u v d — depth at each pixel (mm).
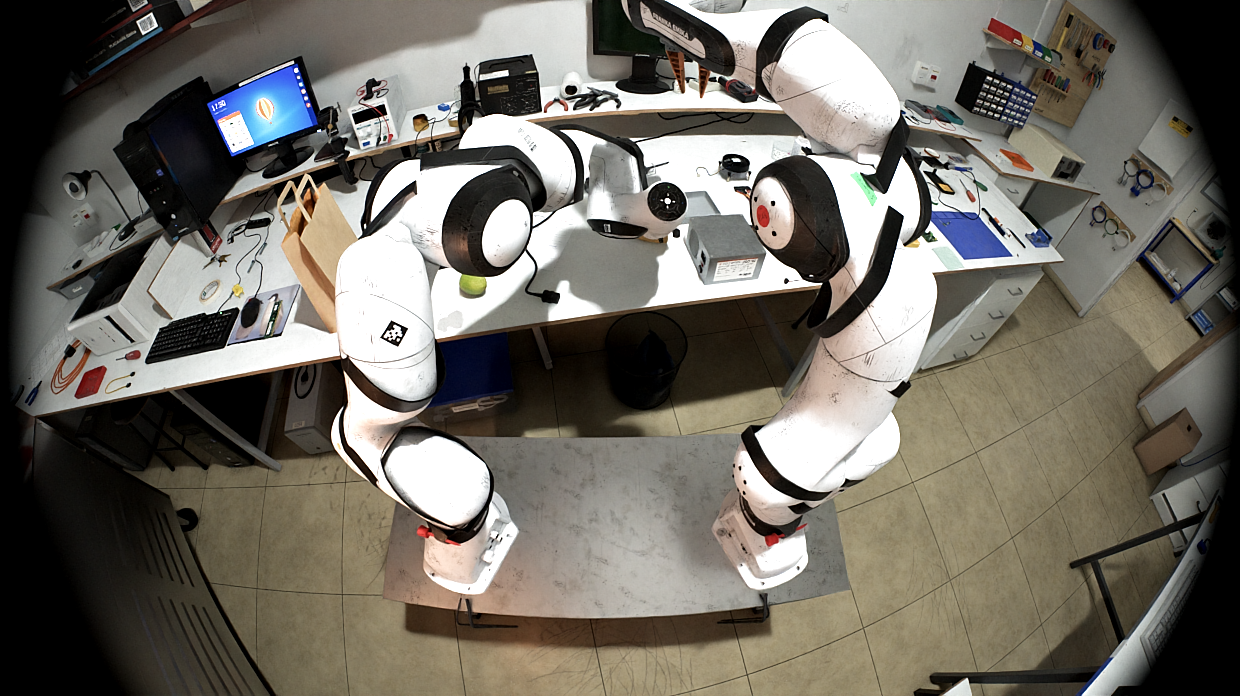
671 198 693
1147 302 2305
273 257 1058
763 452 484
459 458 484
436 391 440
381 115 1068
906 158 352
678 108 1270
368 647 1057
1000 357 1834
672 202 694
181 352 810
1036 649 928
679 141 1411
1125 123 1319
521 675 1066
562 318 913
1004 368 1789
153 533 835
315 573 1185
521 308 928
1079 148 1755
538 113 1231
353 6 960
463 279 912
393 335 376
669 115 1553
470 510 473
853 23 1314
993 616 1063
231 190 1087
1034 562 1160
